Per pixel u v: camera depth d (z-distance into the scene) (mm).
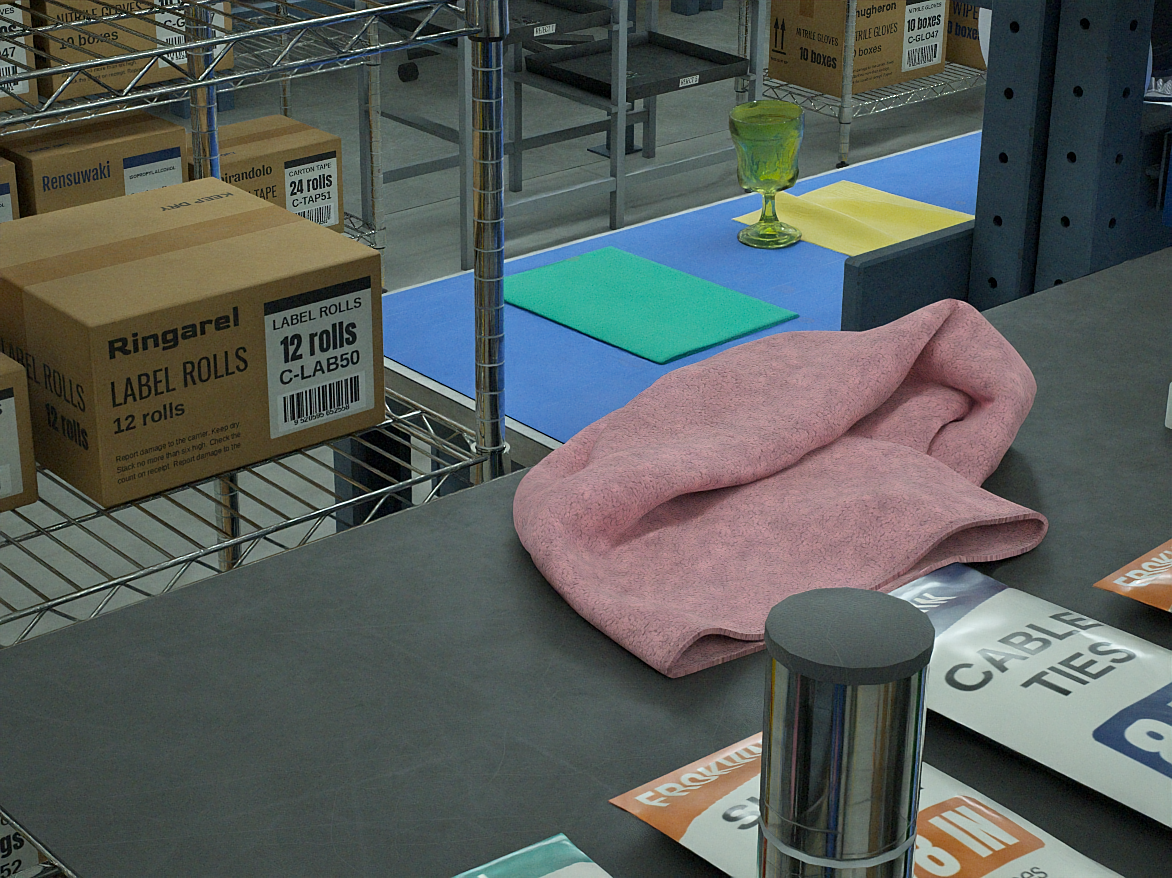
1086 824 701
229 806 706
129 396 1862
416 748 737
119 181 4551
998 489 916
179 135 4610
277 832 693
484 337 1949
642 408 925
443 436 2270
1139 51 1727
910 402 943
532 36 5103
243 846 687
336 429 2011
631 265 2516
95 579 3821
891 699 353
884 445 908
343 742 740
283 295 1928
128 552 3911
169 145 4601
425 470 4220
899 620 360
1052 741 717
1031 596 807
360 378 2010
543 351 2298
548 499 846
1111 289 1124
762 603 818
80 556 1808
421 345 2310
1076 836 695
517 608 823
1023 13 1738
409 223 5482
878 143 6104
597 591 813
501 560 857
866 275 1767
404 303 2416
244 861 680
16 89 4345
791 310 2407
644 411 923
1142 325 1081
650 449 887
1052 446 955
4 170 4382
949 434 925
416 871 676
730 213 2693
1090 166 1744
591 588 815
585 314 2374
